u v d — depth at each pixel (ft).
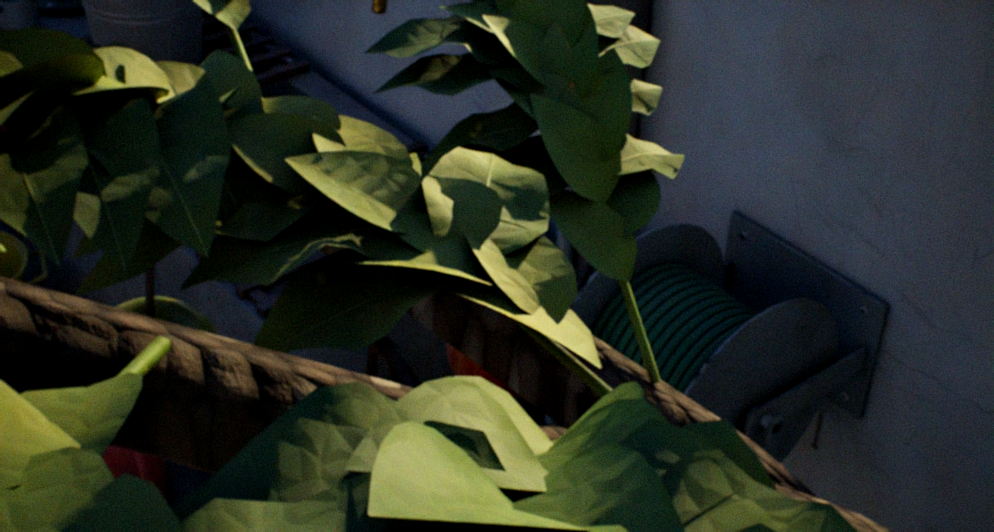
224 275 1.632
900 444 6.476
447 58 2.427
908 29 5.629
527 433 1.177
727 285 6.948
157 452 1.273
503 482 0.976
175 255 7.715
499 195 1.765
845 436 6.743
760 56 6.307
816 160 6.266
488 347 2.181
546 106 2.300
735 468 0.977
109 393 1.040
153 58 8.788
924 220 5.909
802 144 6.297
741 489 0.970
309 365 1.365
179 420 1.261
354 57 9.047
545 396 2.199
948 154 5.693
